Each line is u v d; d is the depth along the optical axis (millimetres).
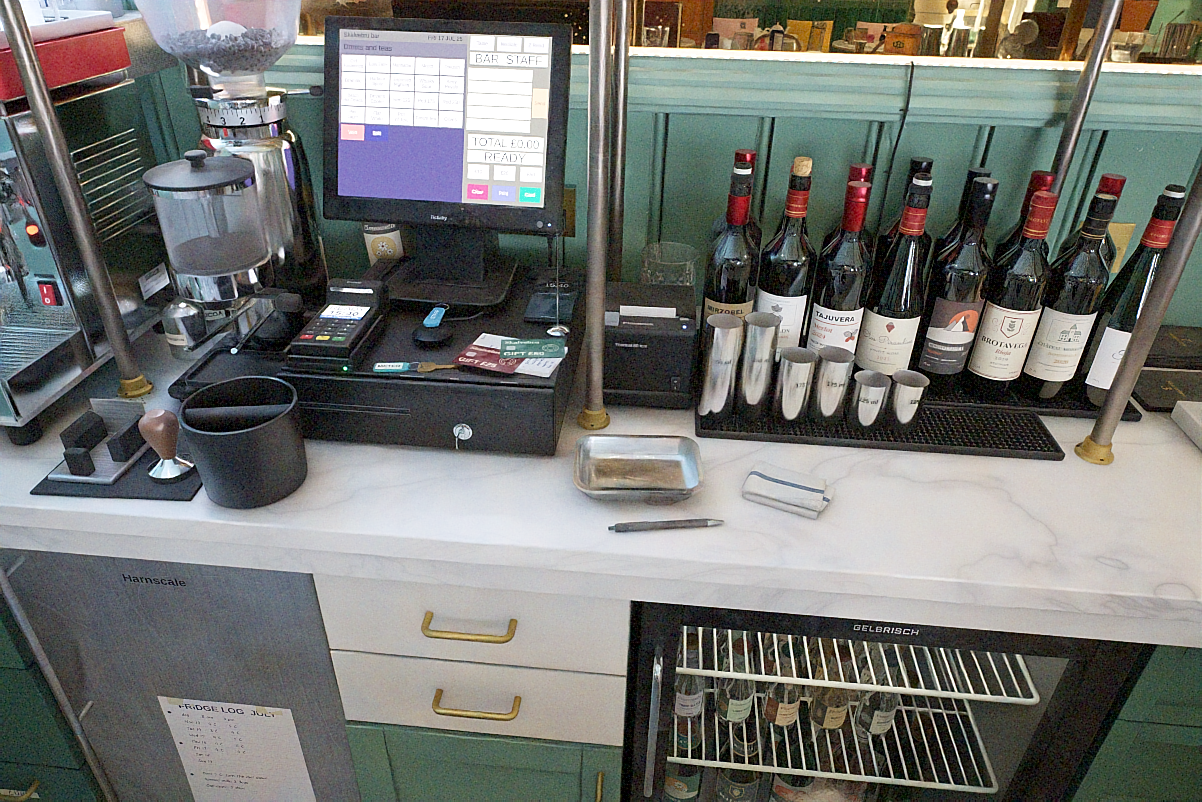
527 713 1110
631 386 1143
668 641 1013
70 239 1075
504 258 1299
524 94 1106
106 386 1191
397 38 1113
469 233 1199
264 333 1218
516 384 1007
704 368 1087
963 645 968
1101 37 1124
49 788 1332
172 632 1132
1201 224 904
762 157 1329
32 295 1084
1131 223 1323
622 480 1013
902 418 1088
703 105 1261
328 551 960
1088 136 1264
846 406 1172
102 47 1101
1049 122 1231
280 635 1113
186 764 1291
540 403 1002
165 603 1101
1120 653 950
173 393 1138
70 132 1063
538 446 1037
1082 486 1023
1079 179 1300
